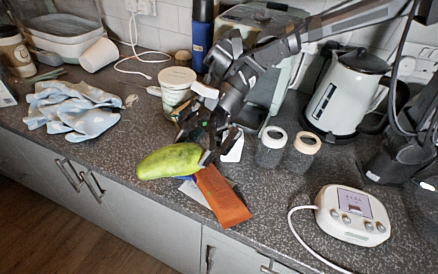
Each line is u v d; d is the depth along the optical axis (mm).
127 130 633
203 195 476
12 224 1311
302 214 486
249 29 465
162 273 1182
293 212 488
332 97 586
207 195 463
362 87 540
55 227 1313
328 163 596
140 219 790
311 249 435
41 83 730
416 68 649
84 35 827
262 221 469
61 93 643
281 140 511
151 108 710
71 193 976
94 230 1314
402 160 479
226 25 479
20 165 1038
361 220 433
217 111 450
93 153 566
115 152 573
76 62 853
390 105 319
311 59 758
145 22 939
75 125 576
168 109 647
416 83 679
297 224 469
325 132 640
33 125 617
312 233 458
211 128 439
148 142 606
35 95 643
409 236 468
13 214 1352
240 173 553
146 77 833
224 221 433
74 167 734
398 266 425
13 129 623
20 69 760
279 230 457
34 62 860
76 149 571
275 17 522
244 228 456
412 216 502
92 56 799
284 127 688
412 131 434
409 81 682
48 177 966
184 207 480
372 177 554
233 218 446
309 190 531
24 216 1347
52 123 586
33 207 1389
